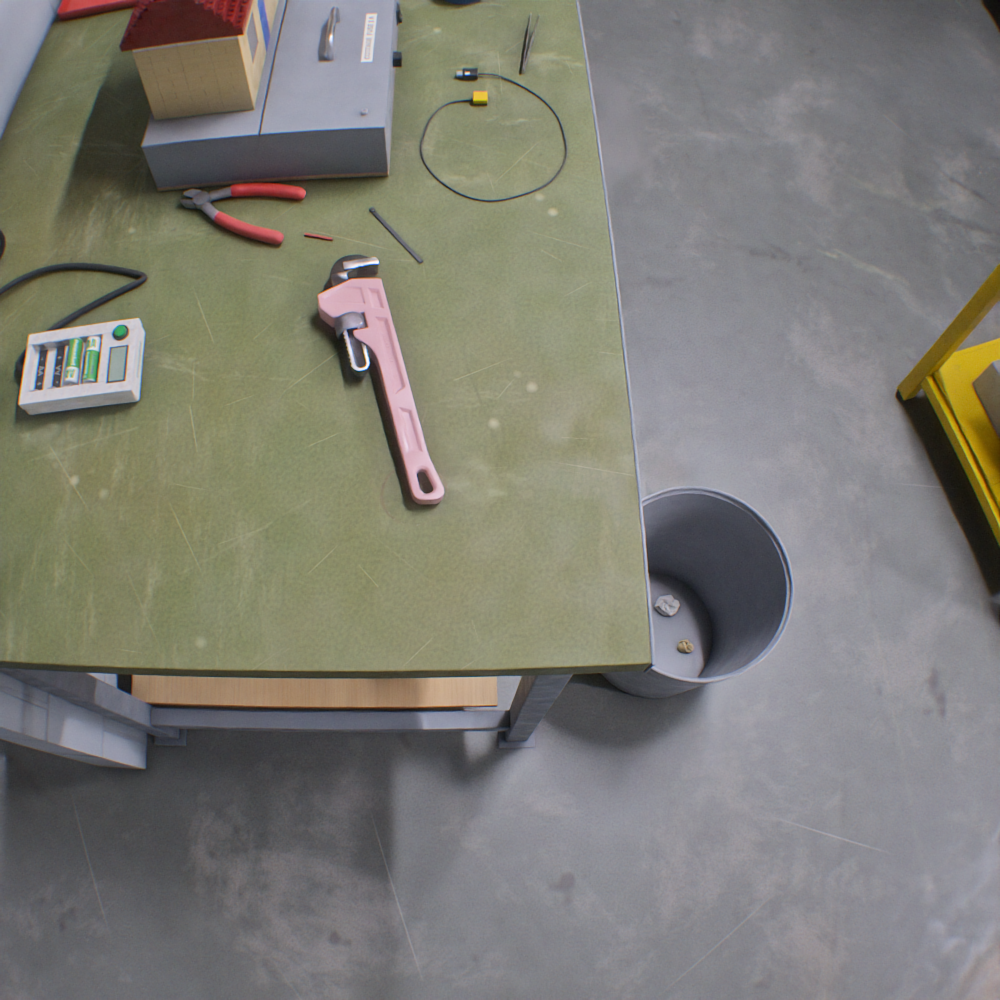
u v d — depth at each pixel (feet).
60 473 2.620
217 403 2.727
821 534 5.844
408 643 2.496
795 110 7.276
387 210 3.016
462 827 5.087
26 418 2.681
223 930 4.765
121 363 2.652
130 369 2.648
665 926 4.912
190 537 2.571
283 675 2.505
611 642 2.524
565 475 2.696
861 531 5.866
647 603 2.574
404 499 2.645
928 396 5.857
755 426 6.102
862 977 4.790
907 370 6.350
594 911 4.935
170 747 5.146
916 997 4.727
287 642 2.478
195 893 4.834
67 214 2.981
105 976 4.577
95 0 3.454
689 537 5.144
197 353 2.787
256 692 4.671
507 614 2.539
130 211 2.989
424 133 3.147
